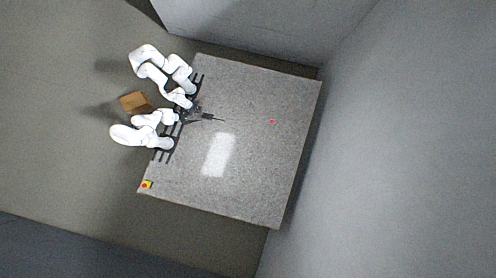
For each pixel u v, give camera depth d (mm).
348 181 1072
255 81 1698
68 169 2438
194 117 1642
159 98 2602
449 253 514
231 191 1531
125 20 2821
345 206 1020
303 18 1877
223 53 2718
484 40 617
